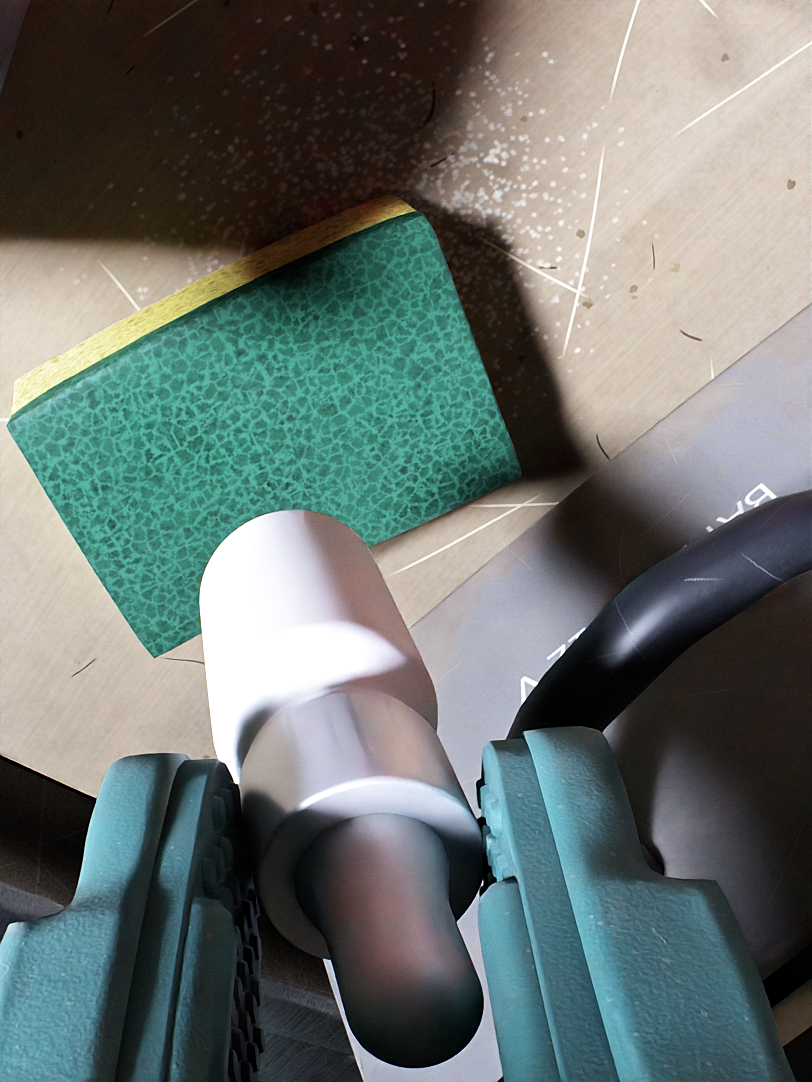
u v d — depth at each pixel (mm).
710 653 188
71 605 207
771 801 166
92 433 165
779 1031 146
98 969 64
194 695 233
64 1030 59
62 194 156
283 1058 293
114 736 230
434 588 241
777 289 225
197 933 70
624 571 211
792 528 136
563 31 172
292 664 107
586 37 174
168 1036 61
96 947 66
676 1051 61
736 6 178
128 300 174
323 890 89
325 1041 293
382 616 117
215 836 86
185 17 144
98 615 211
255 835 93
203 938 70
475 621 227
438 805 93
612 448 236
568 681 139
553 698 140
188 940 69
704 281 217
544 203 194
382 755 93
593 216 199
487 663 218
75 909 70
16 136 145
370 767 91
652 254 209
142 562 183
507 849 82
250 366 170
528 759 90
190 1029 63
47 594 203
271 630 110
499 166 186
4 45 118
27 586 200
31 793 252
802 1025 144
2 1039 58
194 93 155
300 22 153
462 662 222
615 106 185
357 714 99
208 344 164
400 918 83
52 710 219
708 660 188
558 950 70
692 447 219
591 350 219
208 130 160
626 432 234
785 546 135
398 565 233
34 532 194
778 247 218
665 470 220
